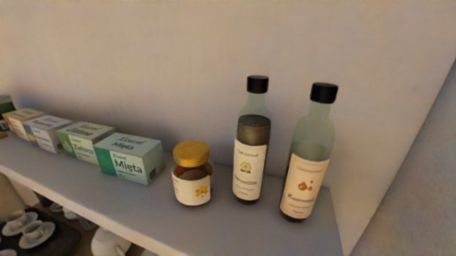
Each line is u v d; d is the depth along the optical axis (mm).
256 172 280
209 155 298
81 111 559
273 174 399
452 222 189
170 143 471
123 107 480
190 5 314
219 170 408
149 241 261
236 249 246
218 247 248
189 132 433
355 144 312
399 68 246
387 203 312
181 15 327
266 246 250
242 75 334
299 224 282
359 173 330
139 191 343
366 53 254
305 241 256
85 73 481
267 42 297
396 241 270
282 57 298
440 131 226
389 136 287
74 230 705
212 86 365
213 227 278
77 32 432
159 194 338
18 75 616
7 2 482
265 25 287
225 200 329
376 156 307
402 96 258
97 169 398
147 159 344
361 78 269
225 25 308
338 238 259
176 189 304
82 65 473
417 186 250
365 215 360
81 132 411
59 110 606
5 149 462
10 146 477
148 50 382
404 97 258
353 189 347
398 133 280
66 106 579
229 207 314
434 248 204
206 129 413
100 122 545
